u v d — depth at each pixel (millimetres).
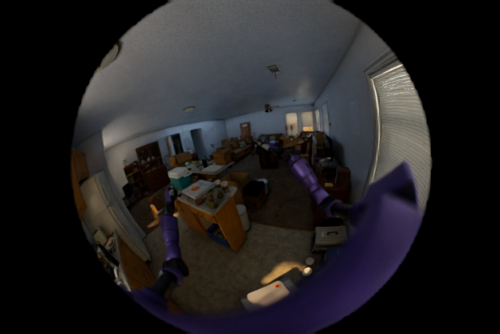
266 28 428
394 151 316
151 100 1149
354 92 760
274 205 2224
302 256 1061
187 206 1292
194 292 613
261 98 3366
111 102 417
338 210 406
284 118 6398
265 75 1526
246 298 549
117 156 2187
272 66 1179
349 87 839
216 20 274
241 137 7188
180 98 1667
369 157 705
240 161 5441
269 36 542
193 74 1015
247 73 1380
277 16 267
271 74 1485
